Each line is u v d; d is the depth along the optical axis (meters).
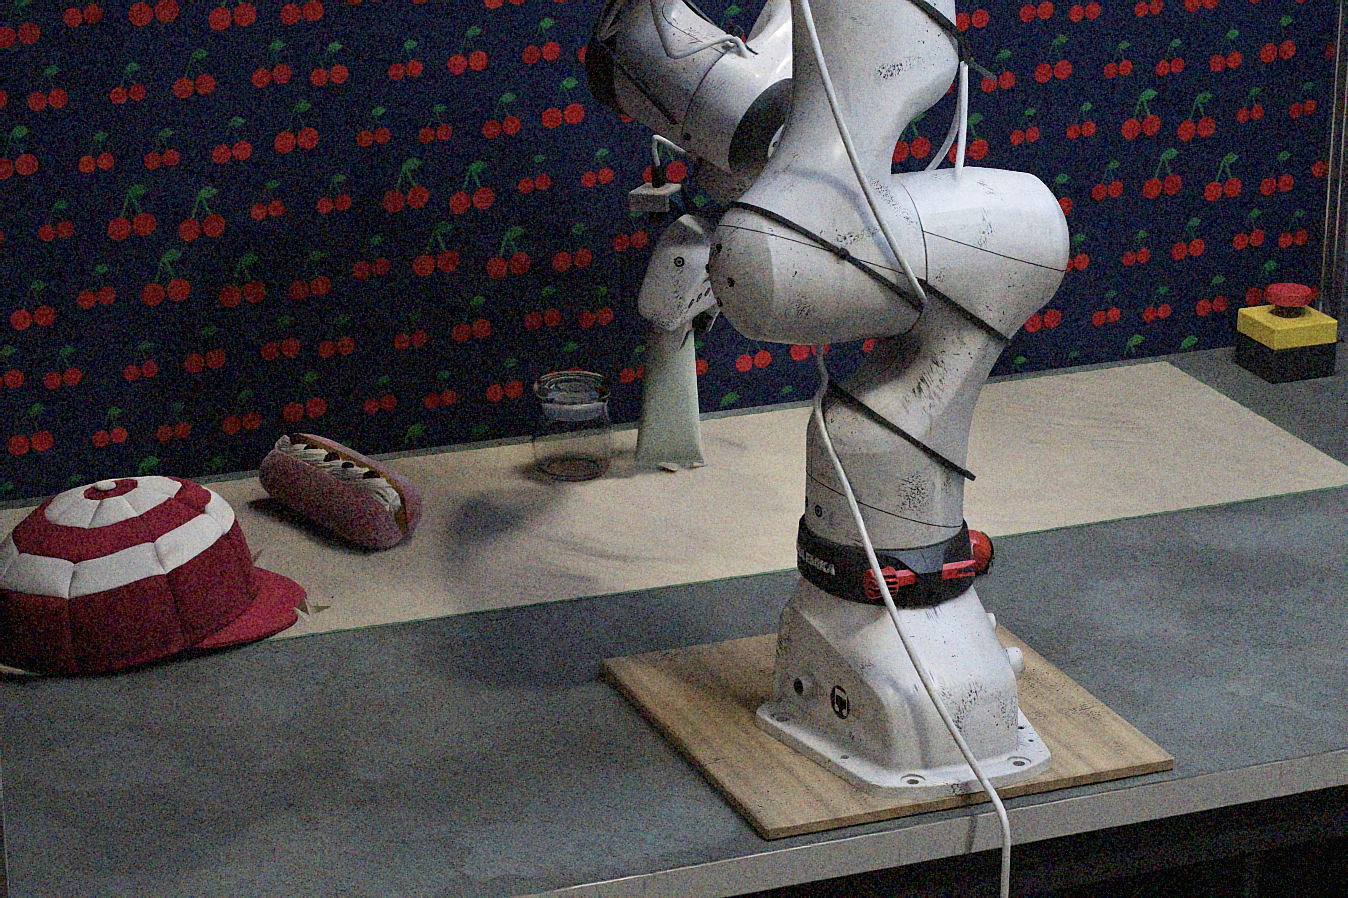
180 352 2.901
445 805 2.330
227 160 2.864
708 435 3.048
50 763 2.390
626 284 3.039
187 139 2.845
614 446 3.019
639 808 2.328
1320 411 3.123
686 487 2.921
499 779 2.370
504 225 2.977
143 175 2.841
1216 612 2.665
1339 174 3.256
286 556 2.764
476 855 2.259
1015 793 2.345
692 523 2.840
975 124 3.123
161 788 2.353
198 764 2.390
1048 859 2.370
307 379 2.952
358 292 2.945
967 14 3.085
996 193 2.337
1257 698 2.509
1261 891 3.502
